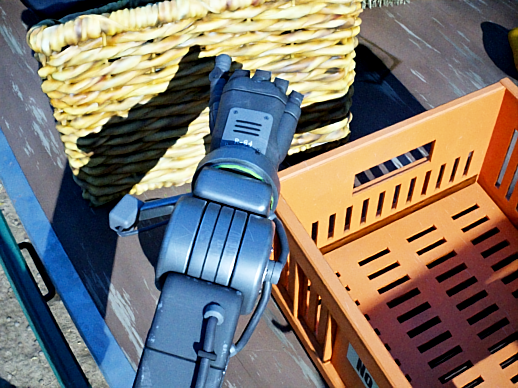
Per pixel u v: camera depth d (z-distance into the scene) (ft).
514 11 3.460
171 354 1.373
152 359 1.366
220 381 1.380
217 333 1.394
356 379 1.994
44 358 4.495
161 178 2.670
